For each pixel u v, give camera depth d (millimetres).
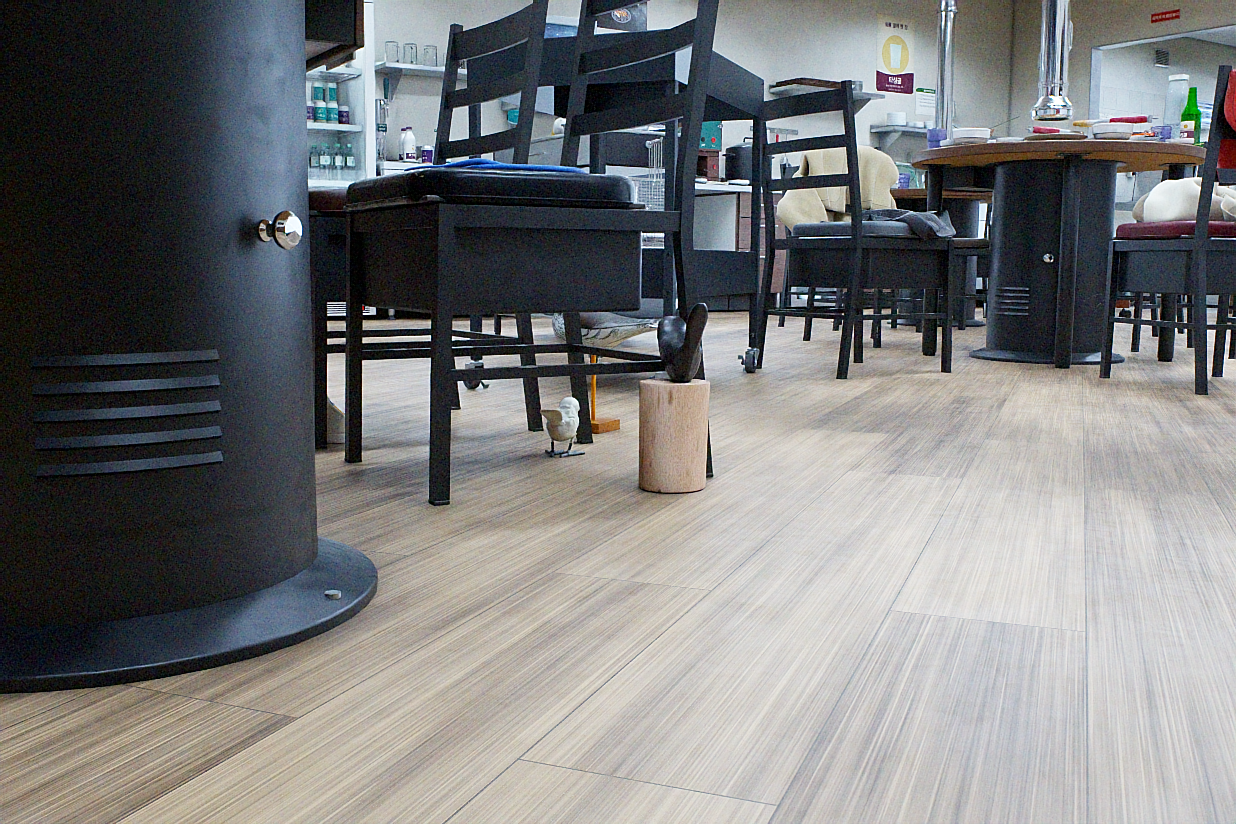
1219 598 1166
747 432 2307
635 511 1569
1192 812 705
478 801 721
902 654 998
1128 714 863
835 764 777
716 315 7433
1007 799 725
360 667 958
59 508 932
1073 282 3748
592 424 2277
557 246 1670
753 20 8444
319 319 2046
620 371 1724
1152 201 3310
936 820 698
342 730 828
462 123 7331
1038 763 778
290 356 1076
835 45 8883
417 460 1960
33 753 780
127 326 937
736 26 8370
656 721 850
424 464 1922
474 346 2036
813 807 715
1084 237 3946
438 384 1578
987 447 2135
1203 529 1474
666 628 1068
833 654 998
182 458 975
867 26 9035
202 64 955
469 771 763
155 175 937
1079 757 787
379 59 6996
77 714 850
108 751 786
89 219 914
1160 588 1203
